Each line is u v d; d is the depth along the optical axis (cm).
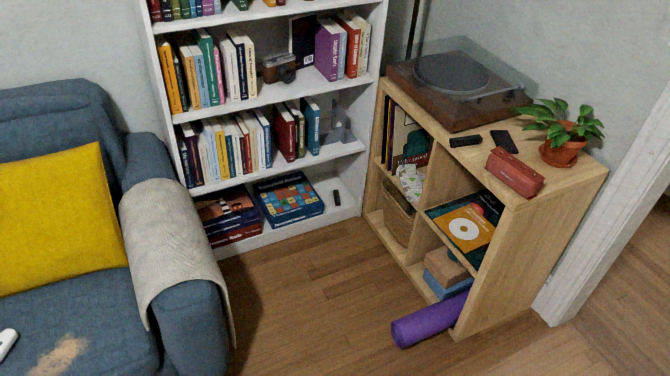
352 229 223.8
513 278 165.3
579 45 145.5
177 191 150.0
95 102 145.2
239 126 175.6
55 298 137.4
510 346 181.7
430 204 180.6
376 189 218.3
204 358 135.1
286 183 223.2
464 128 153.9
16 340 128.1
